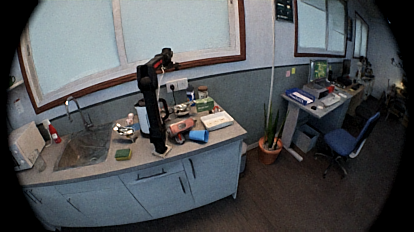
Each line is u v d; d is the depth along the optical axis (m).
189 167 0.925
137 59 1.059
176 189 0.984
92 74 0.969
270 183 1.499
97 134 1.014
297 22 1.387
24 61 0.532
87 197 0.725
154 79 0.655
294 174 1.538
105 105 1.076
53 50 0.706
